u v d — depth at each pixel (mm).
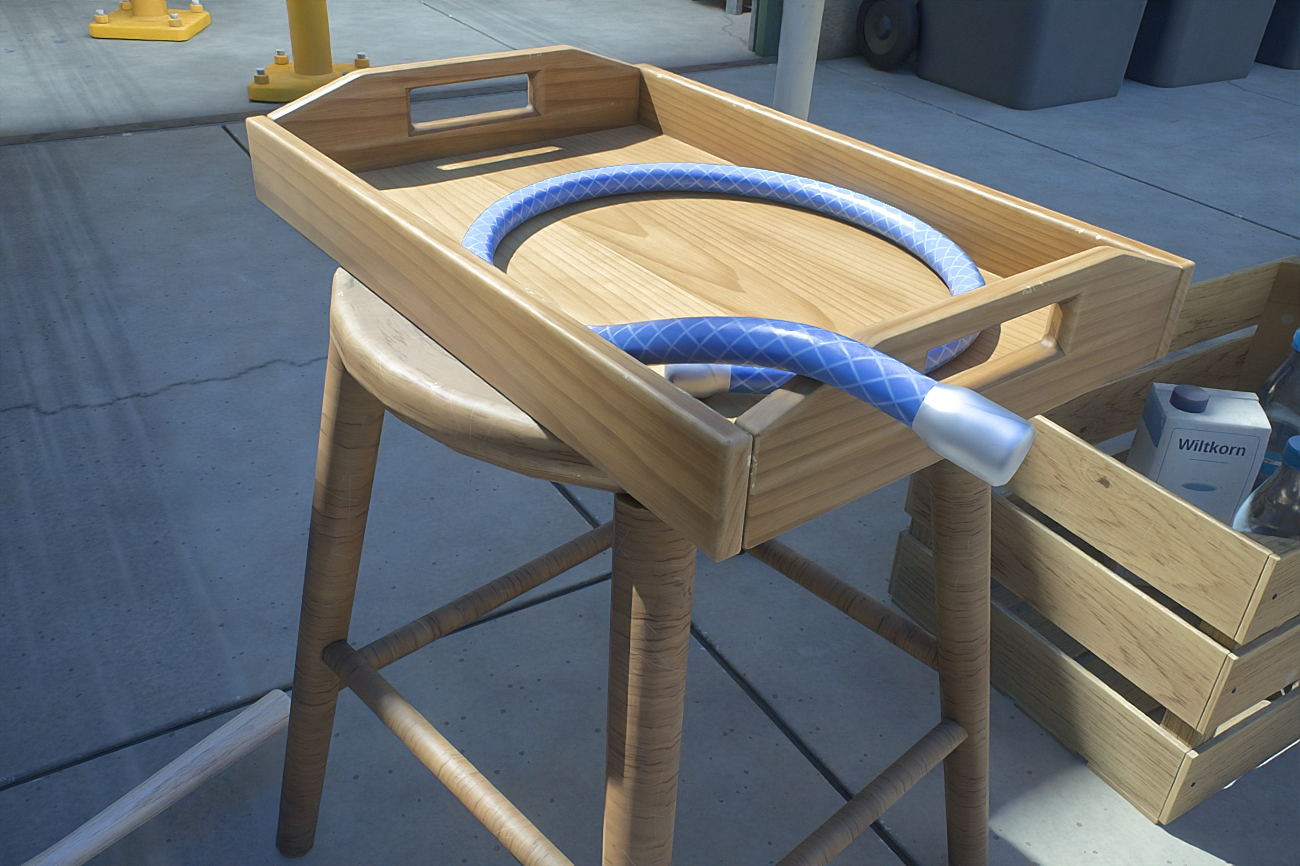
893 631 697
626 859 475
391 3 3197
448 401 431
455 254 436
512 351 415
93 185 1842
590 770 841
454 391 434
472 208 578
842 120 2383
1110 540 793
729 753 861
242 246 1655
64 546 1038
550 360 394
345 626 660
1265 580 697
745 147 649
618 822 471
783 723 896
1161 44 2720
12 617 953
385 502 1121
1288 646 773
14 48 2570
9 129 2069
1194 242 1856
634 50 2843
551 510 1123
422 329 474
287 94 2278
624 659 444
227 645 936
